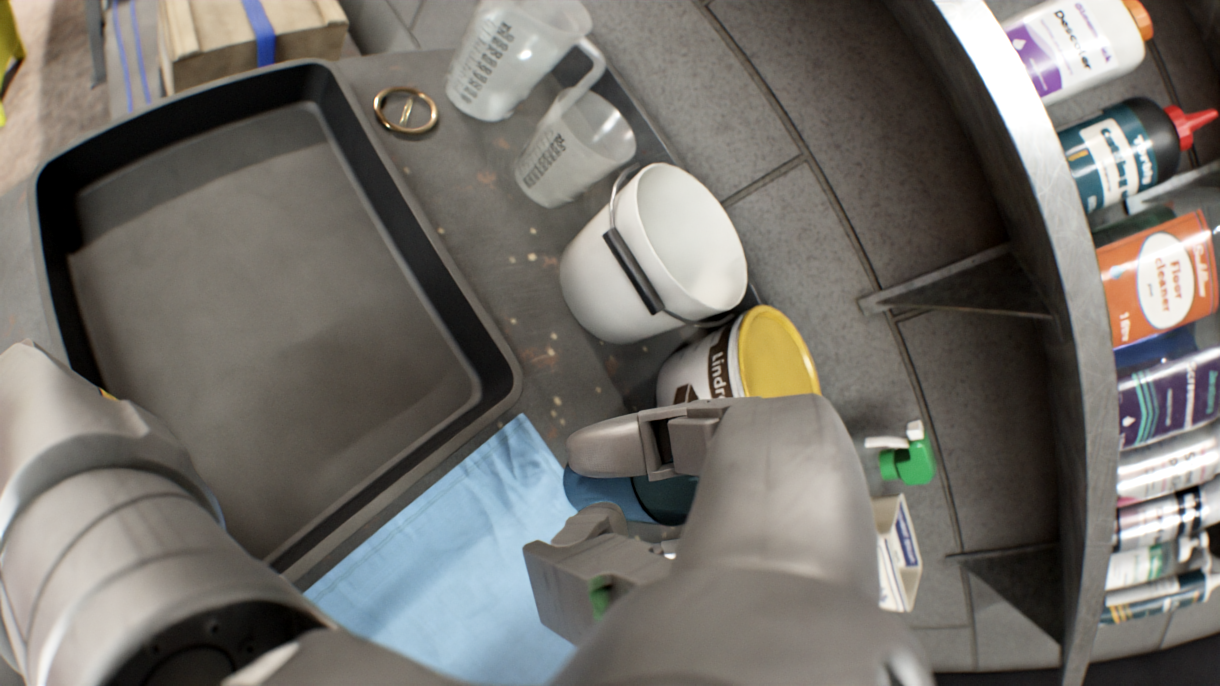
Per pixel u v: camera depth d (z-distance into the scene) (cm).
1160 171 12.1
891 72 32.8
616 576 9.5
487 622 31.0
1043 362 36.2
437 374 33.9
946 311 42.2
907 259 42.5
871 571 6.1
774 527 6.7
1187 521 17.0
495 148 43.8
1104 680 35.5
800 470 7.6
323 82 28.6
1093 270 15.4
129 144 17.1
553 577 10.7
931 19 16.8
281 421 25.2
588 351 45.0
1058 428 33.2
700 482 9.0
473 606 30.7
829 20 33.2
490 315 38.7
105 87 56.8
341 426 28.0
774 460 8.1
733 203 52.2
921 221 39.3
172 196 21.3
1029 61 15.8
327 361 28.3
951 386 45.8
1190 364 14.8
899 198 39.6
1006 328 38.0
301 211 28.8
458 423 32.4
